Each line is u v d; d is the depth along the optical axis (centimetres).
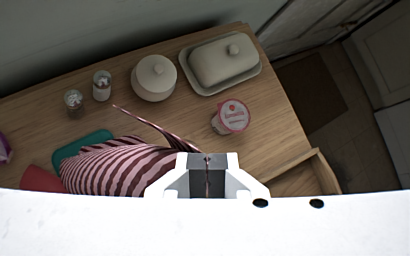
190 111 65.4
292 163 64.7
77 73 62.3
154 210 10.8
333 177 65.2
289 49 158.3
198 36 70.2
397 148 171.7
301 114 163.8
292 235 9.5
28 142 54.4
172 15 65.5
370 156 174.4
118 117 60.7
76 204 11.0
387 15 143.3
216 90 66.6
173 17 66.7
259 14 87.5
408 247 8.4
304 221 10.0
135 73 57.1
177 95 65.4
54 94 57.9
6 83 57.7
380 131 182.1
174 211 10.7
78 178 40.7
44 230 9.8
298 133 72.3
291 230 9.7
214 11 72.7
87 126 58.5
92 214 10.6
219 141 65.8
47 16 44.6
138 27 63.9
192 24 74.9
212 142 65.3
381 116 175.8
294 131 72.0
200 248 9.2
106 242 9.4
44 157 54.8
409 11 131.3
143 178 24.9
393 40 147.1
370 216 9.9
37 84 59.4
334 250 8.8
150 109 63.0
